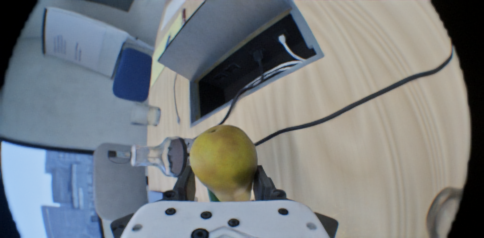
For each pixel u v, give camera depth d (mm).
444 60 65
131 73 1099
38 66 848
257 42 345
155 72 649
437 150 83
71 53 1046
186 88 427
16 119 615
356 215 140
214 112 327
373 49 139
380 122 135
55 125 1009
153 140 571
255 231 65
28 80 746
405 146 113
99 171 681
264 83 248
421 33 86
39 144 896
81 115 1237
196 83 422
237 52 371
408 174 107
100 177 673
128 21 1271
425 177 91
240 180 128
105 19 1135
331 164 170
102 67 1351
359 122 152
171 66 368
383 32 127
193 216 73
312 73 196
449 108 69
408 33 101
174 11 652
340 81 170
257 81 432
